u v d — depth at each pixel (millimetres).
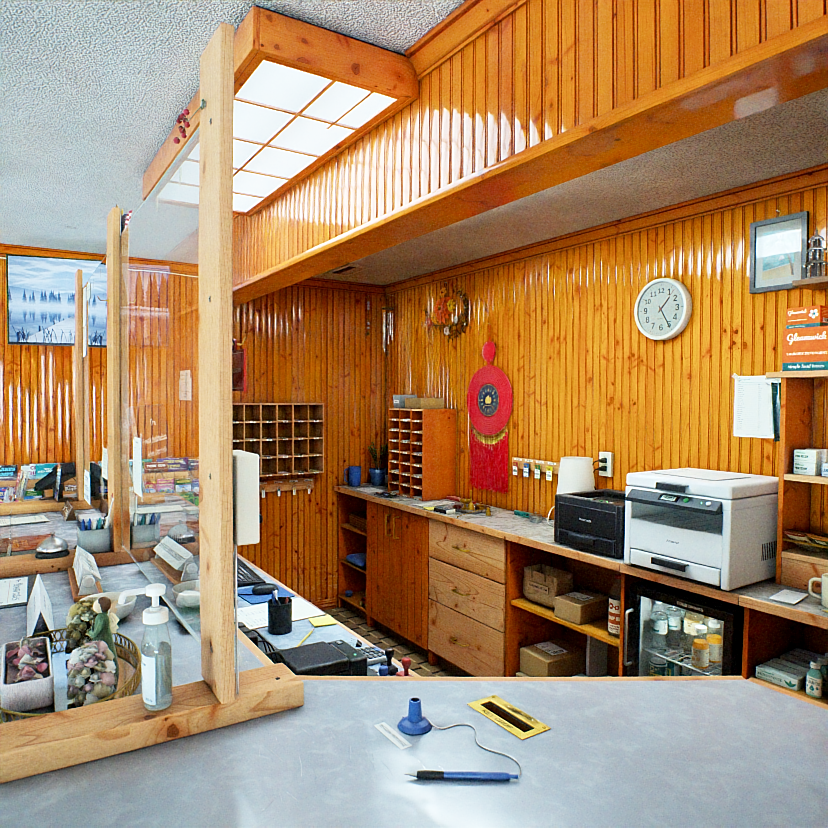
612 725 909
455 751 842
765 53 881
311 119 1784
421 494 4113
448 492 4059
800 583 2131
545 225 3056
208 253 908
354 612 4532
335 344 4600
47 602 1345
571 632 3263
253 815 705
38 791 737
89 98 1862
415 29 1515
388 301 4788
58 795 731
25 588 1516
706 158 2164
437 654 3600
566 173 1382
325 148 2019
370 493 4270
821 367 2103
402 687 1031
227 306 873
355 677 1067
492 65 1401
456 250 3599
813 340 2122
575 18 1197
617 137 1184
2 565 1606
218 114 864
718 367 2584
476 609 3268
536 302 3468
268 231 2583
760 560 2198
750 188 2421
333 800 735
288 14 1454
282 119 1804
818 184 2237
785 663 2105
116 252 1725
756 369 2451
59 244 3689
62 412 3896
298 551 4491
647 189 2504
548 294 3392
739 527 2116
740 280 2499
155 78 1749
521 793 750
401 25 1499
